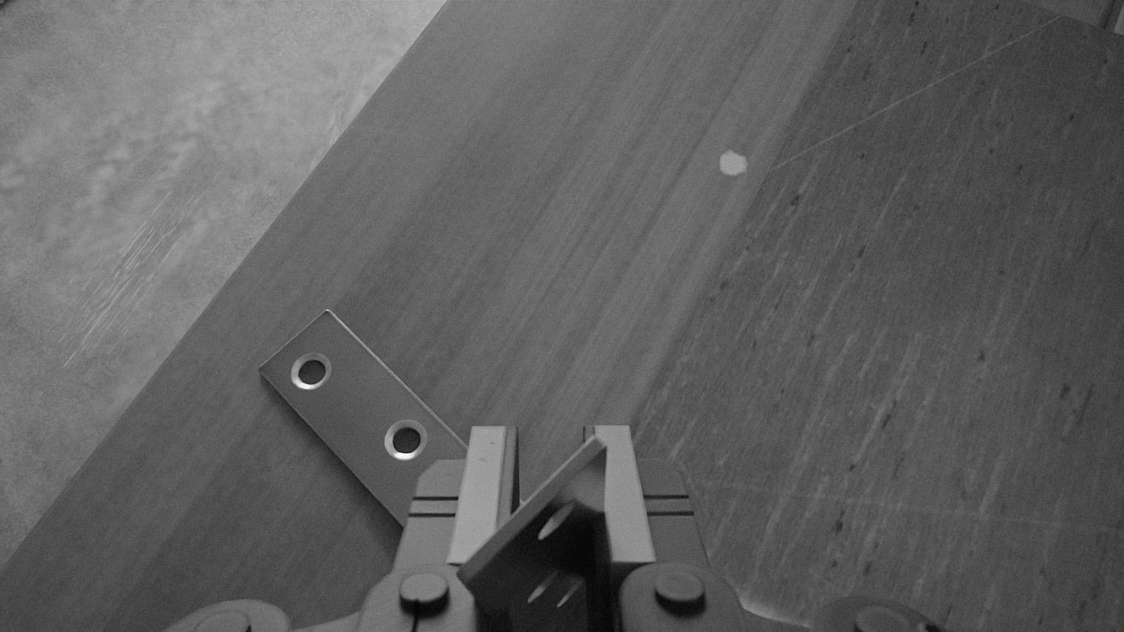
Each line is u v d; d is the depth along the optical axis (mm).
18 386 1141
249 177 1276
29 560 152
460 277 175
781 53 198
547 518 81
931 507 151
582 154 187
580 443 159
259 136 1307
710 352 164
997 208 176
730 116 190
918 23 198
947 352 163
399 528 153
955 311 167
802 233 175
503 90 195
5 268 1218
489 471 112
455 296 173
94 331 1174
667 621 82
